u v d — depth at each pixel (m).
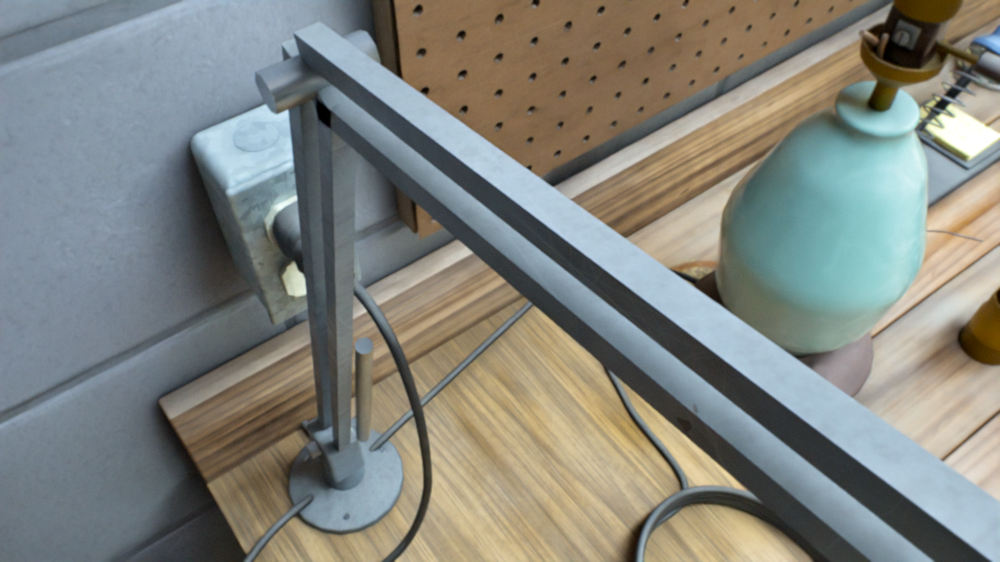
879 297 0.534
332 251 0.302
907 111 0.488
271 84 0.223
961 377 0.657
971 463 0.613
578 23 0.511
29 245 0.415
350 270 0.321
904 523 0.114
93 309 0.464
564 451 0.617
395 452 0.609
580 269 0.155
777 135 0.798
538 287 0.173
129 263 0.458
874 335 0.683
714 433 0.143
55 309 0.449
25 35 0.354
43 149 0.387
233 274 0.511
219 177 0.407
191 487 0.629
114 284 0.462
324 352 0.430
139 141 0.414
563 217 0.158
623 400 0.639
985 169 0.788
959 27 0.894
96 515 0.583
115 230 0.439
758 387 0.126
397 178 0.211
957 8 0.428
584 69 0.544
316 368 0.456
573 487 0.600
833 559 0.132
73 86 0.377
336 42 0.217
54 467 0.527
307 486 0.590
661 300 0.141
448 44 0.458
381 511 0.582
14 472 0.509
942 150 0.788
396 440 0.622
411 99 0.194
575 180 0.660
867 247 0.512
